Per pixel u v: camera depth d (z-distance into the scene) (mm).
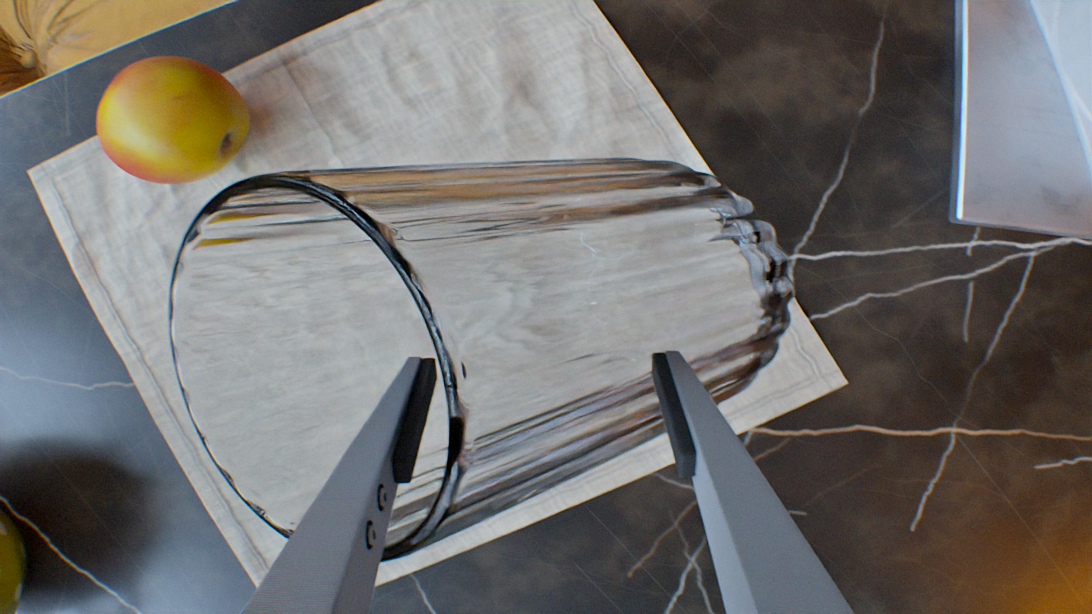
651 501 372
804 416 373
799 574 78
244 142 390
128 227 389
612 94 385
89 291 387
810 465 371
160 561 378
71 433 384
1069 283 372
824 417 372
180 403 382
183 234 387
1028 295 373
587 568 371
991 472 367
